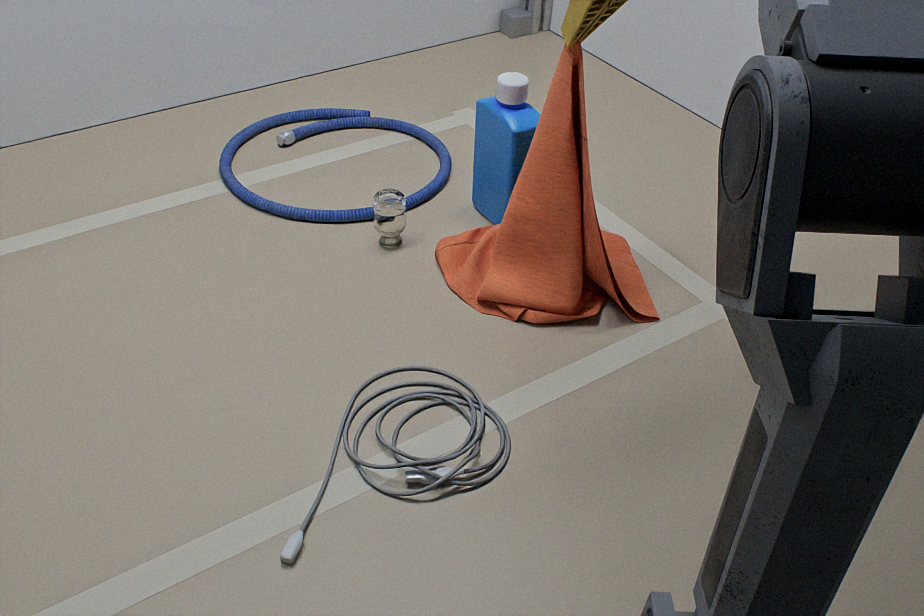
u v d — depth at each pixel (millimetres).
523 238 821
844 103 262
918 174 263
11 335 791
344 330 812
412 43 1304
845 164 262
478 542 635
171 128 1101
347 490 667
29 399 730
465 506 660
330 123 1101
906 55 270
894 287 293
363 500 661
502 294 825
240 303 837
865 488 294
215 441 701
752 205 274
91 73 1058
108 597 590
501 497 667
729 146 301
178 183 1001
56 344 783
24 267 869
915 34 274
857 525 306
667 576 618
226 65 1153
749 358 308
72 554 615
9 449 687
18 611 580
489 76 1253
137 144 1067
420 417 729
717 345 814
